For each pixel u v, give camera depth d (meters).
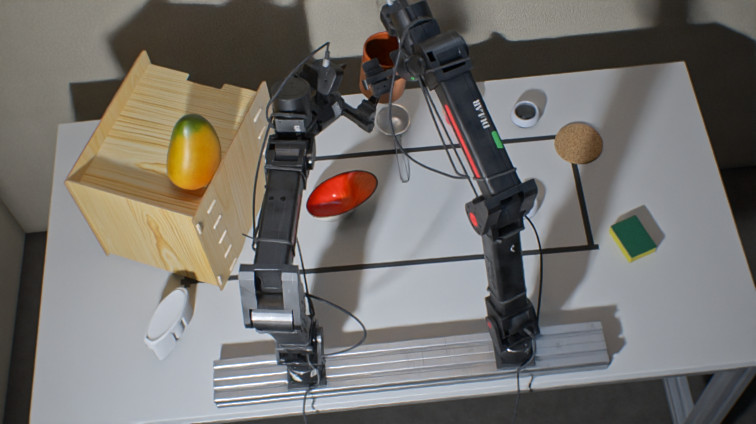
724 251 1.961
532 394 2.635
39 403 1.869
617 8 2.315
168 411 1.849
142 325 1.941
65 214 2.079
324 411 1.901
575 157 2.082
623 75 2.193
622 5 2.308
